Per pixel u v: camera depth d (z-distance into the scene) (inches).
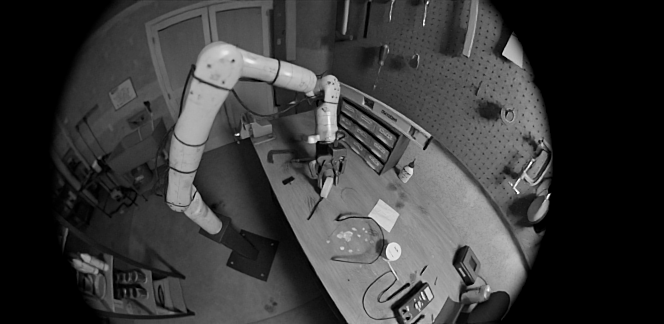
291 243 48.26
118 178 49.46
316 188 22.10
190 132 9.51
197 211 17.35
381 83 22.86
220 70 7.44
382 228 17.30
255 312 30.42
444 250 13.19
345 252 15.49
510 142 4.86
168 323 18.41
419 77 14.96
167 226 46.82
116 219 40.27
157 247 38.94
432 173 19.10
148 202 53.32
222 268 39.67
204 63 6.60
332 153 15.15
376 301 10.79
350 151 28.09
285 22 34.96
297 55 44.77
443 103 13.15
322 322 28.69
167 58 37.12
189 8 25.92
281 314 30.70
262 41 54.59
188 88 52.49
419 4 7.50
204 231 22.51
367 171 24.53
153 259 34.68
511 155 4.95
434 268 11.83
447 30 6.92
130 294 10.65
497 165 7.26
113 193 44.20
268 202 59.73
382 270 13.37
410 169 20.61
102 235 29.03
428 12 7.37
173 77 44.49
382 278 12.67
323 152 17.82
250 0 36.01
